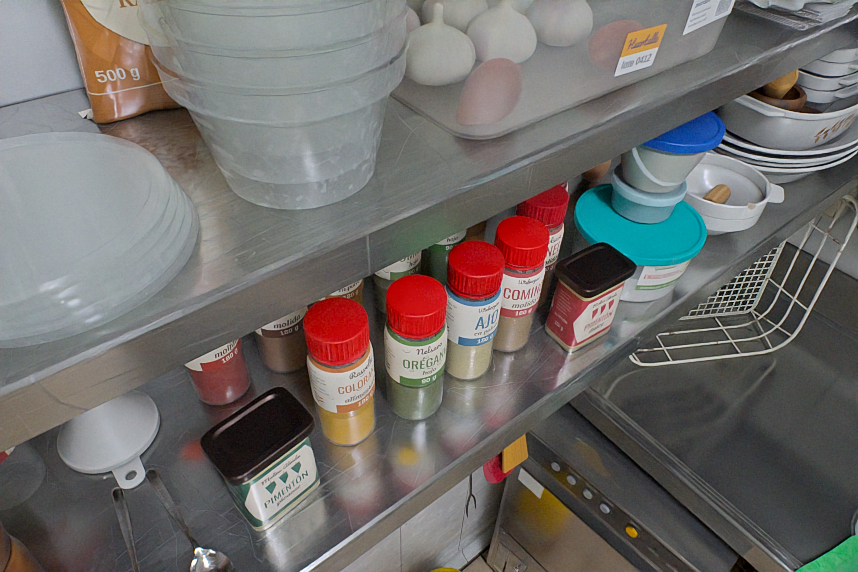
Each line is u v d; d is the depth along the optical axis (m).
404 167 0.345
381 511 0.460
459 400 0.538
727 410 1.096
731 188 0.742
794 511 0.955
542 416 0.562
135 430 0.483
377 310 0.619
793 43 0.513
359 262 0.313
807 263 1.261
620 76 0.414
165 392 0.535
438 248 0.605
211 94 0.259
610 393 1.115
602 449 1.109
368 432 0.504
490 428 0.518
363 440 0.505
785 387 1.139
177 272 0.273
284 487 0.432
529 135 0.377
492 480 0.980
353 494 0.469
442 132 0.376
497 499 1.634
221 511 0.456
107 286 0.265
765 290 1.340
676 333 1.231
